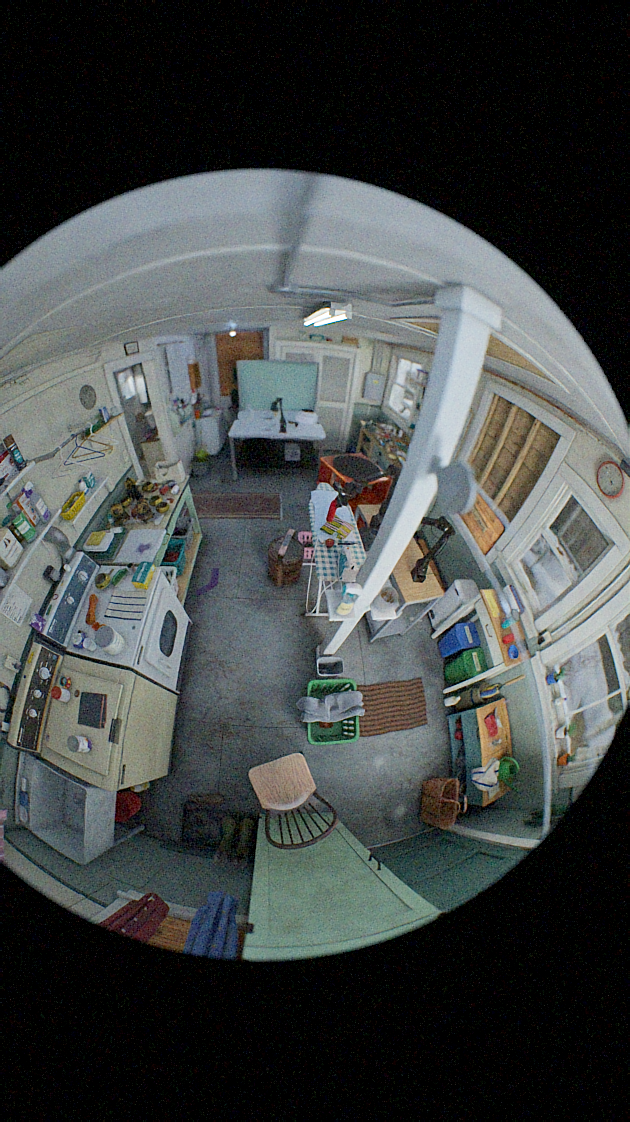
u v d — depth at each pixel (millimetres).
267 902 268
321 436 3058
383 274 272
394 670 1909
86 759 768
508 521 1403
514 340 267
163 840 1005
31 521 986
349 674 1930
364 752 1489
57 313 276
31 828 395
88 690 1007
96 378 1358
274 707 1789
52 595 1272
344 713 1499
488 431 1454
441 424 461
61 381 1007
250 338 3779
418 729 1534
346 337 2641
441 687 1735
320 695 1830
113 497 1971
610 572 375
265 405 3804
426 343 1422
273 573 2436
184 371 2929
